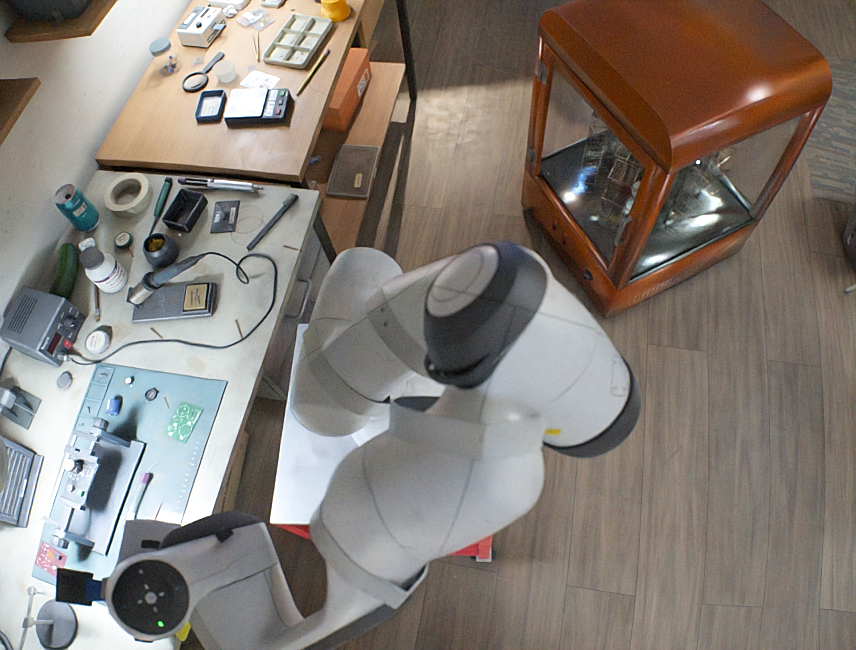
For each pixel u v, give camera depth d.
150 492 1.038
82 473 0.980
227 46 1.542
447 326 0.413
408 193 2.232
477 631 1.557
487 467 0.400
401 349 0.596
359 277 0.722
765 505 1.635
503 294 0.399
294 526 1.025
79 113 1.336
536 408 0.438
